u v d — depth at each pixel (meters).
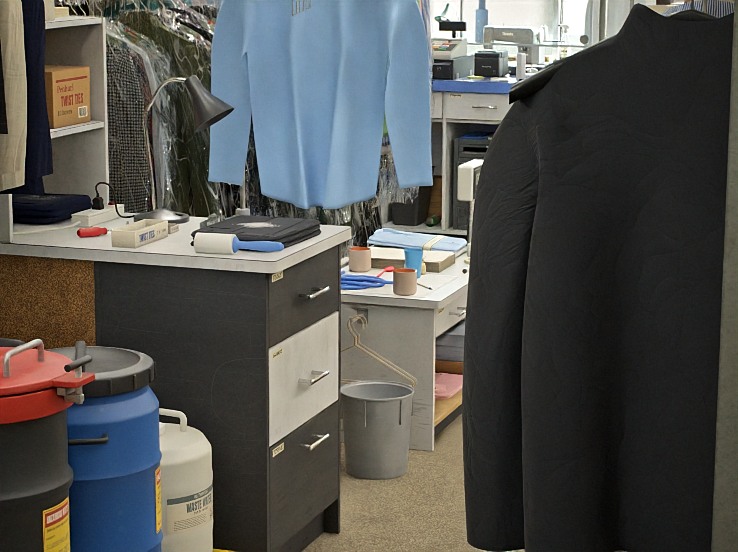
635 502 2.413
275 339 4.721
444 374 6.717
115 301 4.786
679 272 2.312
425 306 6.026
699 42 2.271
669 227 2.310
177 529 4.424
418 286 6.243
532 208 2.376
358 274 6.452
